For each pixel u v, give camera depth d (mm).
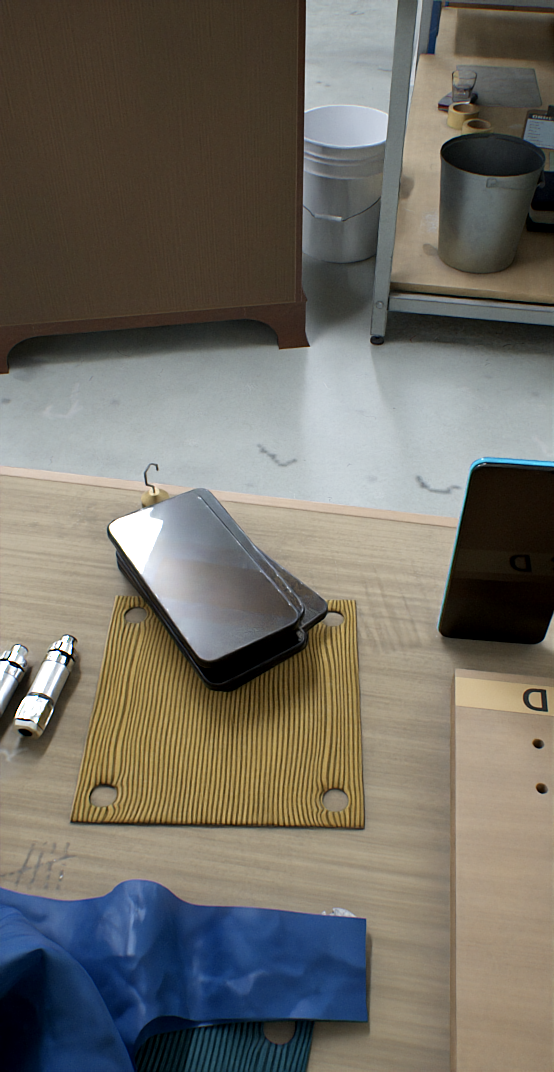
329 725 560
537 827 494
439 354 2339
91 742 551
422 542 675
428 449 2072
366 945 470
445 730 561
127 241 2069
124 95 1836
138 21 1741
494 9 4152
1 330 2183
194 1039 436
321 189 2506
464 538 536
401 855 504
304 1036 438
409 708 572
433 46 3551
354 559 662
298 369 2287
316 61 3868
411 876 496
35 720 543
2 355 2234
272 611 571
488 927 456
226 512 650
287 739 553
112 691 577
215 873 496
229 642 552
